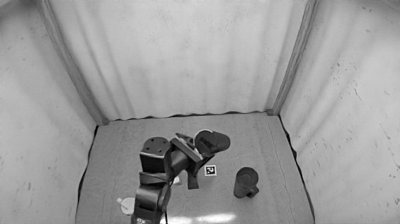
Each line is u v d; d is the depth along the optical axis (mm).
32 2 566
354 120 591
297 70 993
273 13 783
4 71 474
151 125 1236
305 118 949
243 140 1153
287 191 933
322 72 774
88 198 911
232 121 1249
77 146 972
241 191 810
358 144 569
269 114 1261
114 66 947
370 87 502
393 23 359
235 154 1092
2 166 451
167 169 421
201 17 793
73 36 781
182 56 944
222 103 1213
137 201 372
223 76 1050
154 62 951
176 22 801
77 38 795
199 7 755
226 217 864
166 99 1166
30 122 622
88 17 727
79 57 871
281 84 1104
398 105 391
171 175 459
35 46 631
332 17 627
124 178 997
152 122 1253
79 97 1026
